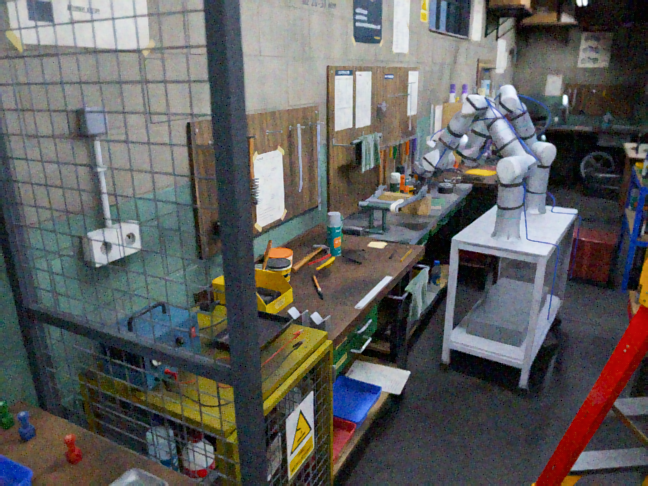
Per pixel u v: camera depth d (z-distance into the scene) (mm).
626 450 1871
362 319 1782
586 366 2947
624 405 1665
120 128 1417
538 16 7205
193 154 1673
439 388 2767
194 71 1643
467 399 2670
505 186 2504
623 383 1521
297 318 1656
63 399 1375
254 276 866
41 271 1262
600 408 1591
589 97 7536
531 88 7887
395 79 3241
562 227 2807
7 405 1139
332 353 1550
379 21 2917
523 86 7931
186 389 1264
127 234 1455
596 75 7421
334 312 1753
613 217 5940
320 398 1604
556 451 1823
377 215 2954
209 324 1591
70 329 1130
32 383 1281
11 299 1200
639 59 7108
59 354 1343
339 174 2701
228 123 754
